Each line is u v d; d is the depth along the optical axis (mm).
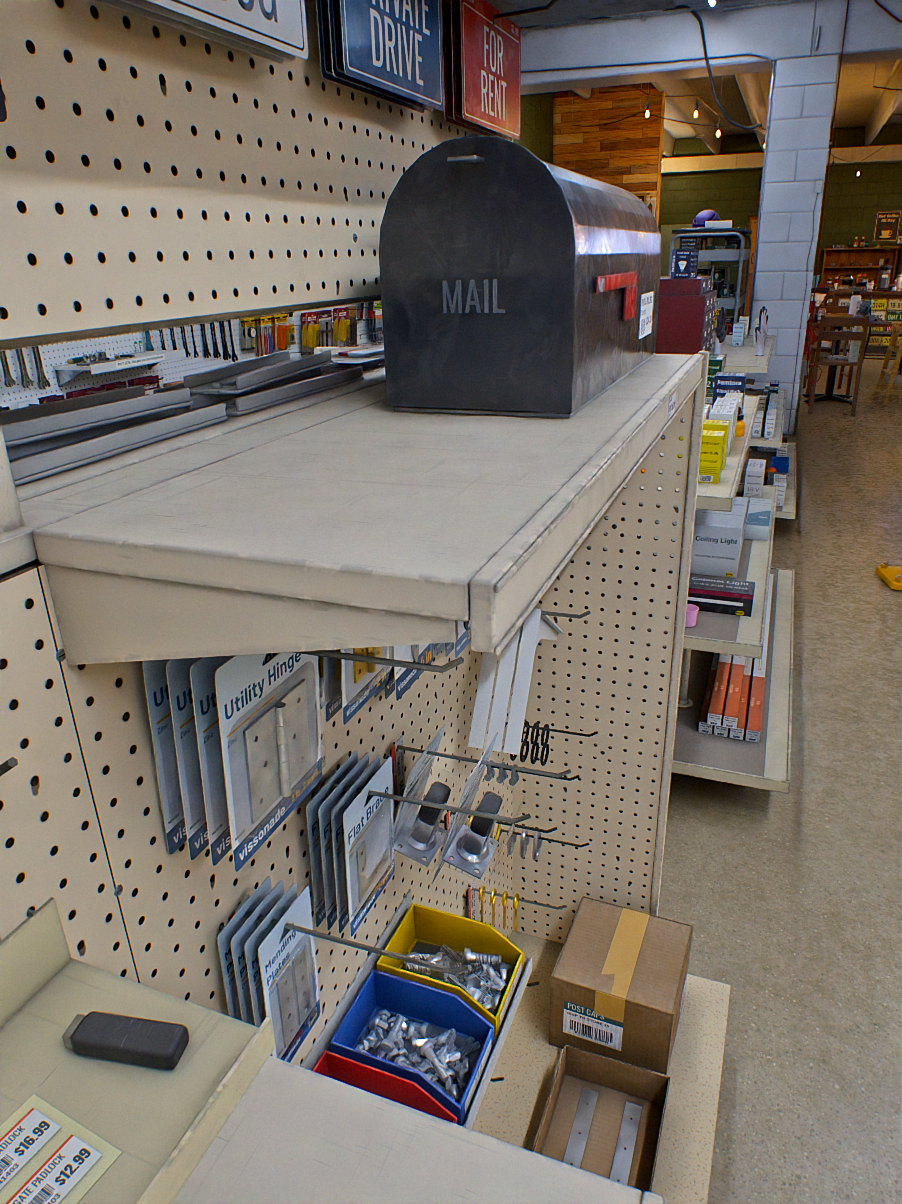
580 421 685
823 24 5389
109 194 468
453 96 824
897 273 14105
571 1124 1254
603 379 806
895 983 1621
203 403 794
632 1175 1179
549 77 6124
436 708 1075
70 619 465
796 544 4062
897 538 4101
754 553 2512
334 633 397
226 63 546
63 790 490
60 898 498
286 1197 458
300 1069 533
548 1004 1467
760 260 6060
